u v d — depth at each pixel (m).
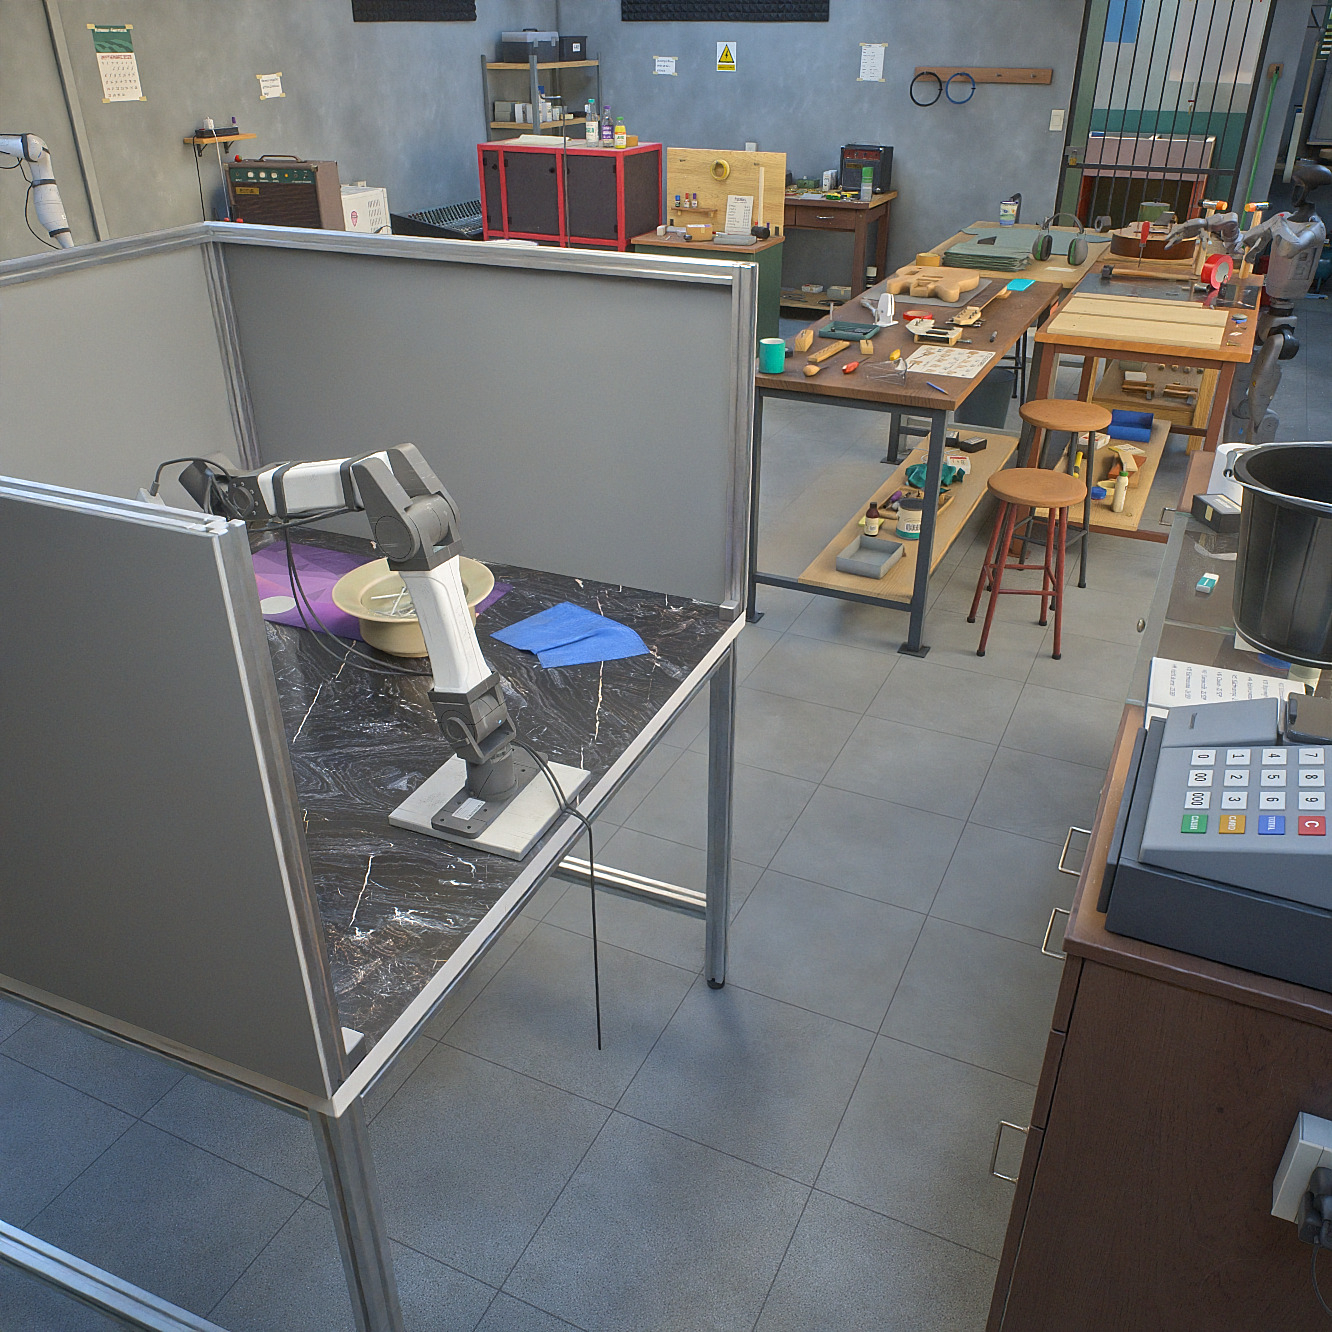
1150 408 5.554
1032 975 2.545
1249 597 1.814
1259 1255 1.350
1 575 0.977
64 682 1.010
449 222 7.017
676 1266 1.952
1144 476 4.760
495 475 2.188
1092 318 4.225
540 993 2.497
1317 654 1.766
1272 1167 1.287
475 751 1.497
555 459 2.120
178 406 2.207
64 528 0.919
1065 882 2.818
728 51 7.910
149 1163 2.126
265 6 5.963
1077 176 8.160
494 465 2.179
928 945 2.627
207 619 0.901
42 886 1.179
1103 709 3.523
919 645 3.816
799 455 5.560
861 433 5.855
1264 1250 1.343
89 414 2.028
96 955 1.199
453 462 2.213
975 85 7.371
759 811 3.069
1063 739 3.376
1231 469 1.773
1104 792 1.500
